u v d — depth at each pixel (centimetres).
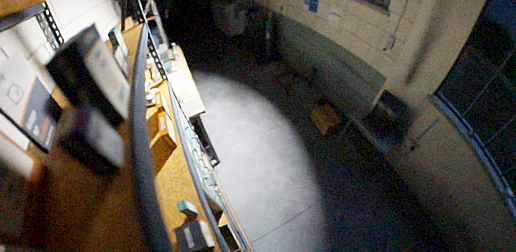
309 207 164.6
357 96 204.2
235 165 193.4
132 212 14.6
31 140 13.3
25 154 10.5
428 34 91.8
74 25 48.0
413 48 112.2
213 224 43.7
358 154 183.7
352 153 201.8
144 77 35.3
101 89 17.0
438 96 113.2
